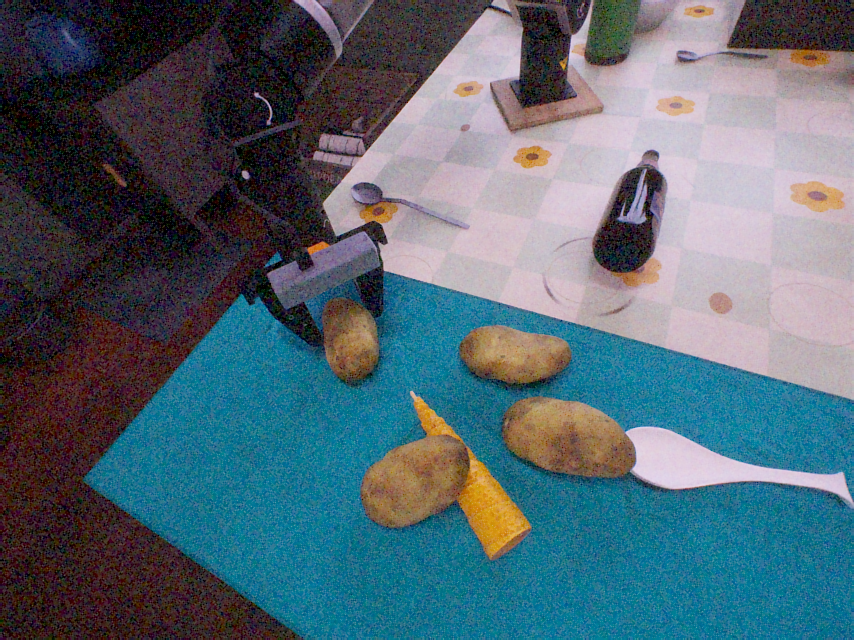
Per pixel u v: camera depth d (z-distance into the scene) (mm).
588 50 705
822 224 445
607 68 699
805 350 368
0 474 1266
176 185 1479
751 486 313
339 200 596
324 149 1747
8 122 1452
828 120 541
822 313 386
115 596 1018
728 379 363
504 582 301
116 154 1352
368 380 416
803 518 297
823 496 303
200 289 1611
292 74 306
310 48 307
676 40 719
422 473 291
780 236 444
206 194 1596
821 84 587
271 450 387
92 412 1350
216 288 1603
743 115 573
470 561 312
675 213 486
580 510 321
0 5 1357
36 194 1578
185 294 1608
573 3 525
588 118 623
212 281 1628
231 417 414
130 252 1815
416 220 546
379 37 1505
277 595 318
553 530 316
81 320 1611
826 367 357
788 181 489
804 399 344
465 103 701
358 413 396
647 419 353
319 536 338
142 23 1372
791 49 648
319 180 1529
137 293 1652
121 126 1270
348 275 339
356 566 321
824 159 501
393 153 646
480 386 394
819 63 617
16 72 1435
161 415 428
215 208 1916
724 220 469
